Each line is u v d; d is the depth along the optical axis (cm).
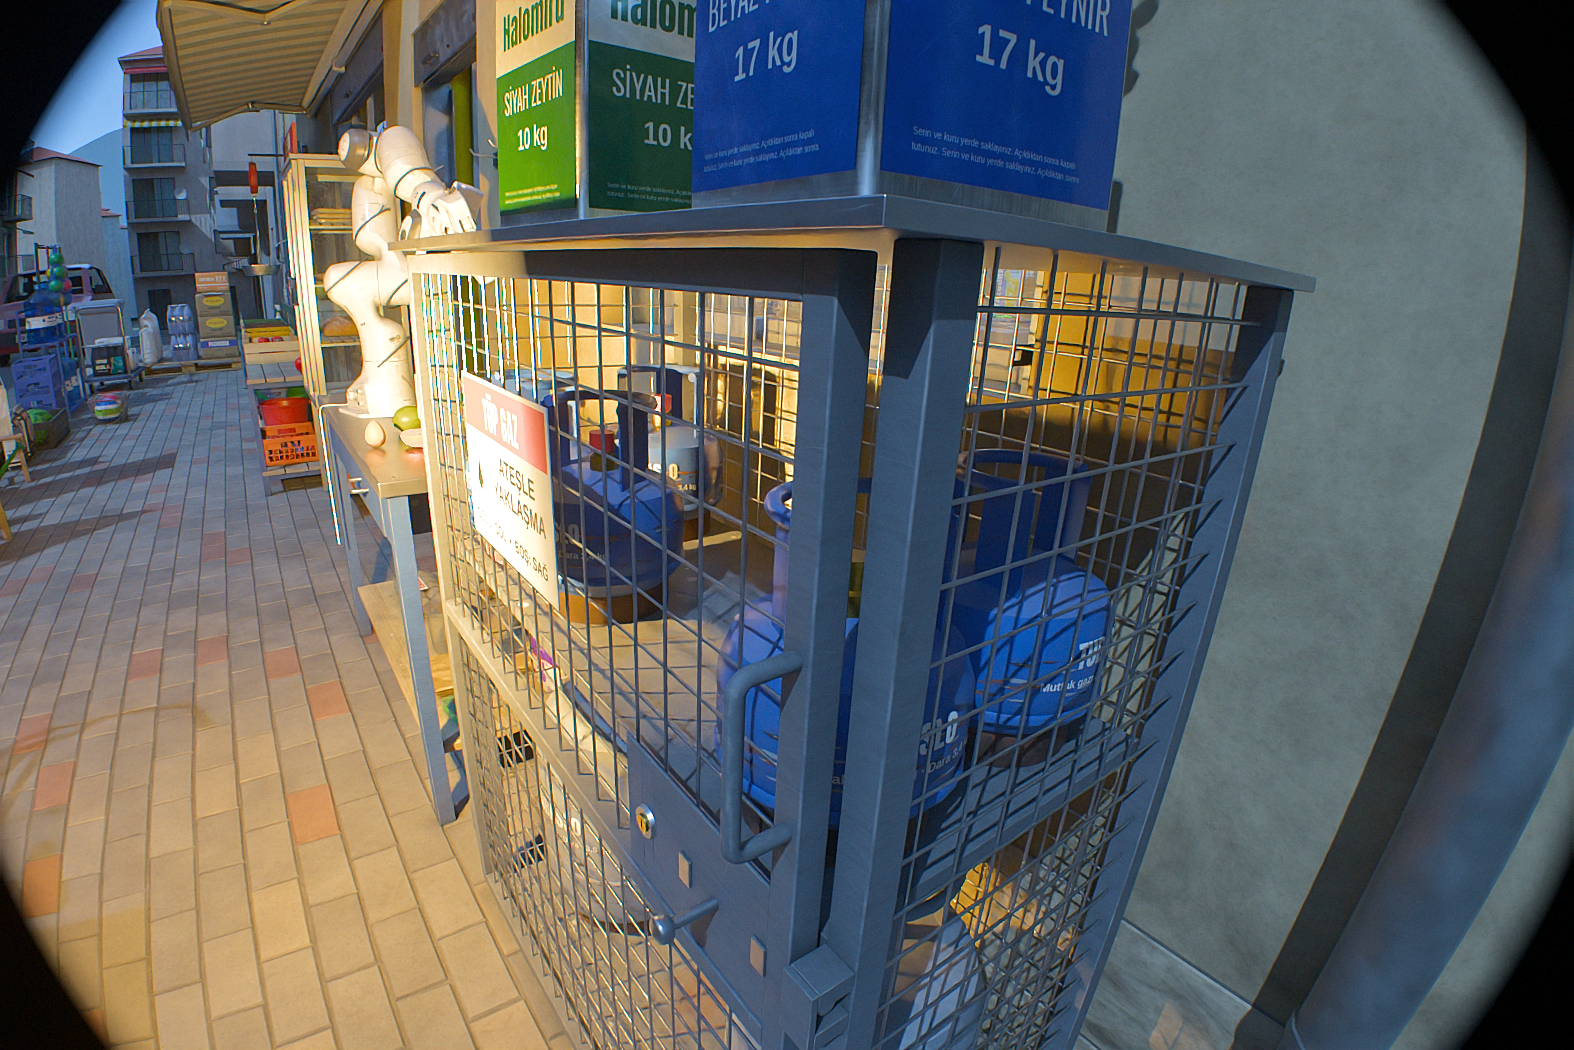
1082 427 80.4
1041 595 62.2
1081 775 66.0
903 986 74.0
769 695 49.8
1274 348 56.5
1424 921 48.9
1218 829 74.7
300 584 269.1
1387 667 59.6
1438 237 51.0
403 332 181.0
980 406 37.6
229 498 361.2
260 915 128.2
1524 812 44.0
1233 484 60.5
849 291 32.9
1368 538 59.6
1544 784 43.8
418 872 143.6
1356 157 54.5
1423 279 52.6
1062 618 60.6
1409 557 57.1
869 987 47.5
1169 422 72.5
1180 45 63.8
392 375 180.4
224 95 459.4
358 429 168.2
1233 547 63.4
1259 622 68.5
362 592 225.4
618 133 75.0
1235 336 65.8
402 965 122.3
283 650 222.5
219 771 165.8
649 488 88.2
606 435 88.5
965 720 52.9
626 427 84.1
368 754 178.4
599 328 55.0
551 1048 110.9
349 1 326.8
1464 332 51.0
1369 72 51.9
